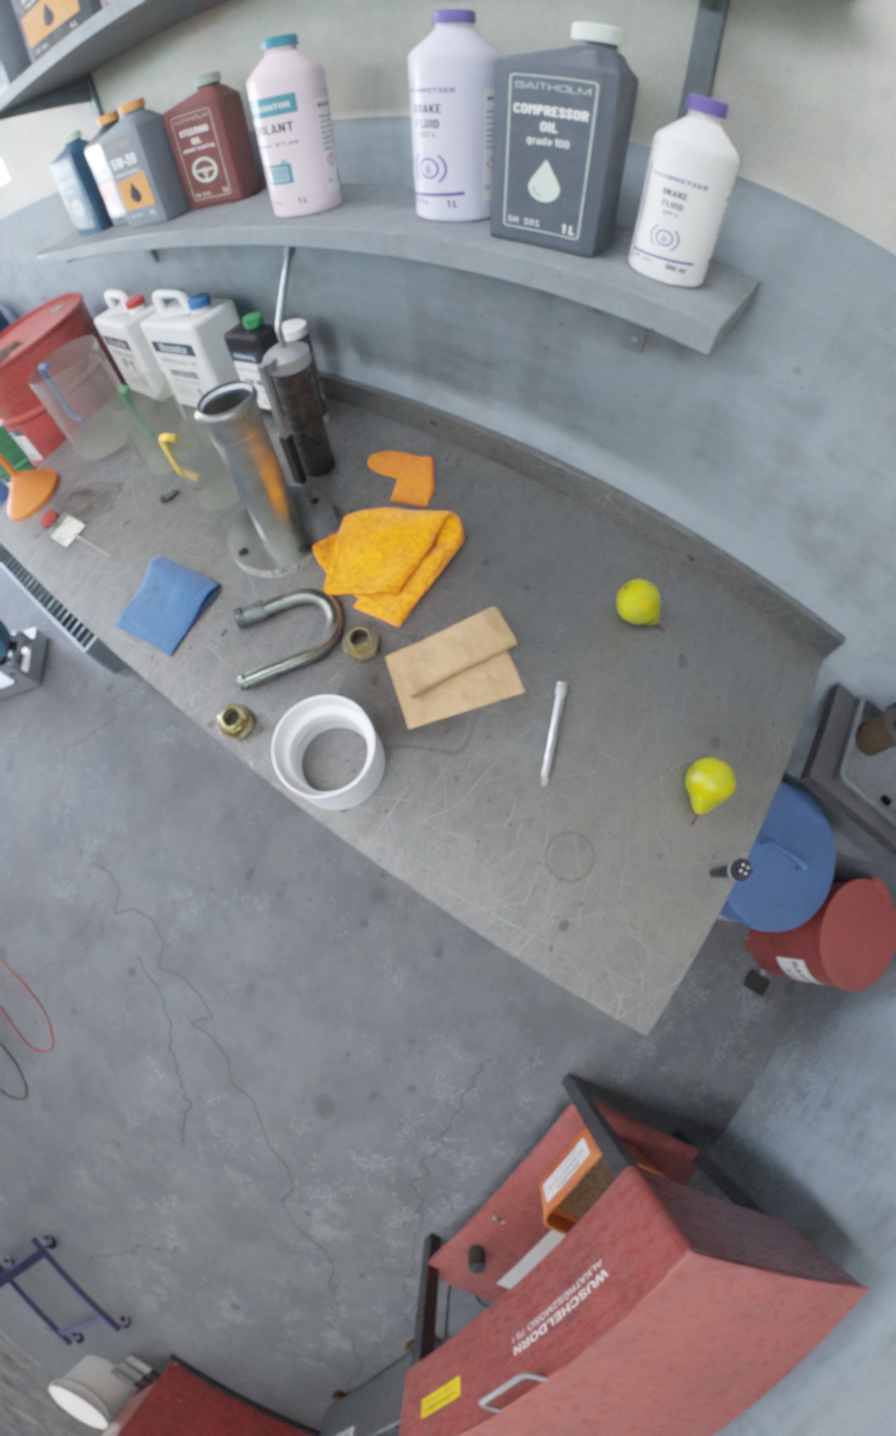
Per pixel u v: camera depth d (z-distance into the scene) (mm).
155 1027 1374
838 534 551
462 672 730
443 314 623
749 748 692
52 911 1480
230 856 1544
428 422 851
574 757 693
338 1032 1385
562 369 615
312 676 734
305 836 1561
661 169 207
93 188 396
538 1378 361
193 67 232
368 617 761
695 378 506
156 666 747
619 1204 657
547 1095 1315
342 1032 1385
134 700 1709
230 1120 1287
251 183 425
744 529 665
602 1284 501
